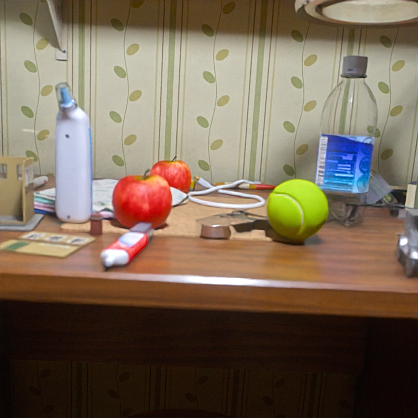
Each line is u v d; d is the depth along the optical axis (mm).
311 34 922
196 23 915
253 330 985
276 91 942
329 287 390
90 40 918
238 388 1065
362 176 608
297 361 1000
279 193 505
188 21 914
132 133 953
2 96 935
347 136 595
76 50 921
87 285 386
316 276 409
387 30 923
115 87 935
